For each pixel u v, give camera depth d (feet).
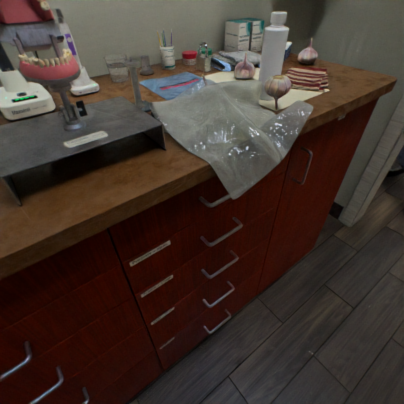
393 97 3.553
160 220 1.523
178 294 2.153
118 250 1.439
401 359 3.311
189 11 2.759
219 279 2.509
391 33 3.301
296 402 2.985
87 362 1.848
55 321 1.429
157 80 2.376
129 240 1.451
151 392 3.057
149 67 2.524
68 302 1.413
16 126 1.378
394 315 3.713
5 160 1.138
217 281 2.505
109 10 2.325
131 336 2.041
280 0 3.408
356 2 3.449
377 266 4.308
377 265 4.322
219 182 1.681
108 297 1.604
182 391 3.062
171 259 1.812
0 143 1.247
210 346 3.419
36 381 1.606
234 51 3.063
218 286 2.586
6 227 1.070
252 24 2.969
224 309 3.070
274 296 3.929
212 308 2.809
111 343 1.912
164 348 2.579
